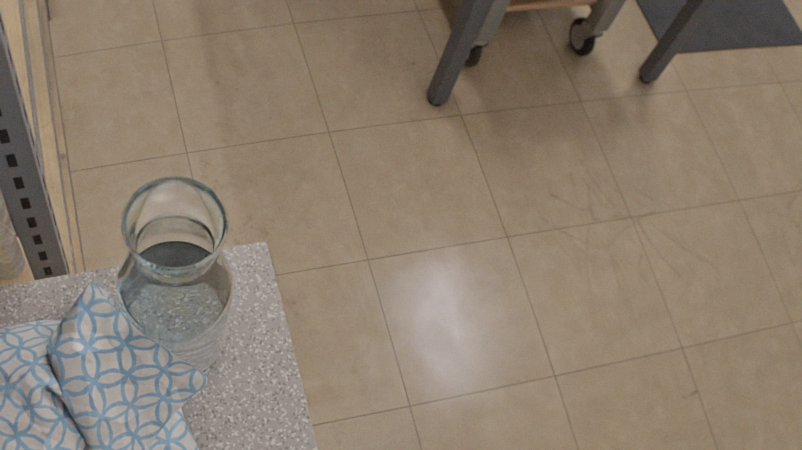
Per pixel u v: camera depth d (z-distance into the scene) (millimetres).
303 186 1873
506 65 2012
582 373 1724
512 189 1882
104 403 682
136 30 2026
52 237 874
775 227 1866
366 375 1717
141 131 1919
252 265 807
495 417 1688
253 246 814
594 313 1774
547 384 1714
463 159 1907
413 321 1761
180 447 724
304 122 1934
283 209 1851
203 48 2008
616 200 1879
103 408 682
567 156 1919
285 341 780
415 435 1673
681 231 1854
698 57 2049
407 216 1850
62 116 1932
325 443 1665
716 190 1898
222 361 772
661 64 1926
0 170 741
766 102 2004
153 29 2028
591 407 1697
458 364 1728
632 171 1909
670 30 1841
